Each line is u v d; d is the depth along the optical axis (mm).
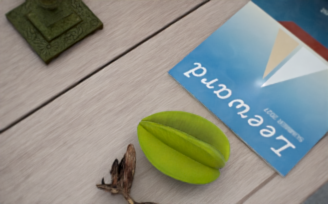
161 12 769
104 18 762
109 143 682
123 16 764
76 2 755
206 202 654
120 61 733
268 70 728
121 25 758
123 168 638
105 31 752
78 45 741
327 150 688
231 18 762
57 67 726
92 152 676
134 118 698
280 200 658
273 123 695
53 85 714
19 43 739
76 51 737
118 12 767
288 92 715
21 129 686
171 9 772
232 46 742
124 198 640
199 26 761
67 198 650
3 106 699
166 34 754
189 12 779
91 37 747
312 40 751
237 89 714
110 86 716
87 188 656
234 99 708
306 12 771
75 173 664
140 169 669
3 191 651
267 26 758
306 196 662
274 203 657
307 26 761
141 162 673
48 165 667
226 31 752
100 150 678
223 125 698
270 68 730
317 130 693
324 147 690
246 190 662
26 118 693
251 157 681
